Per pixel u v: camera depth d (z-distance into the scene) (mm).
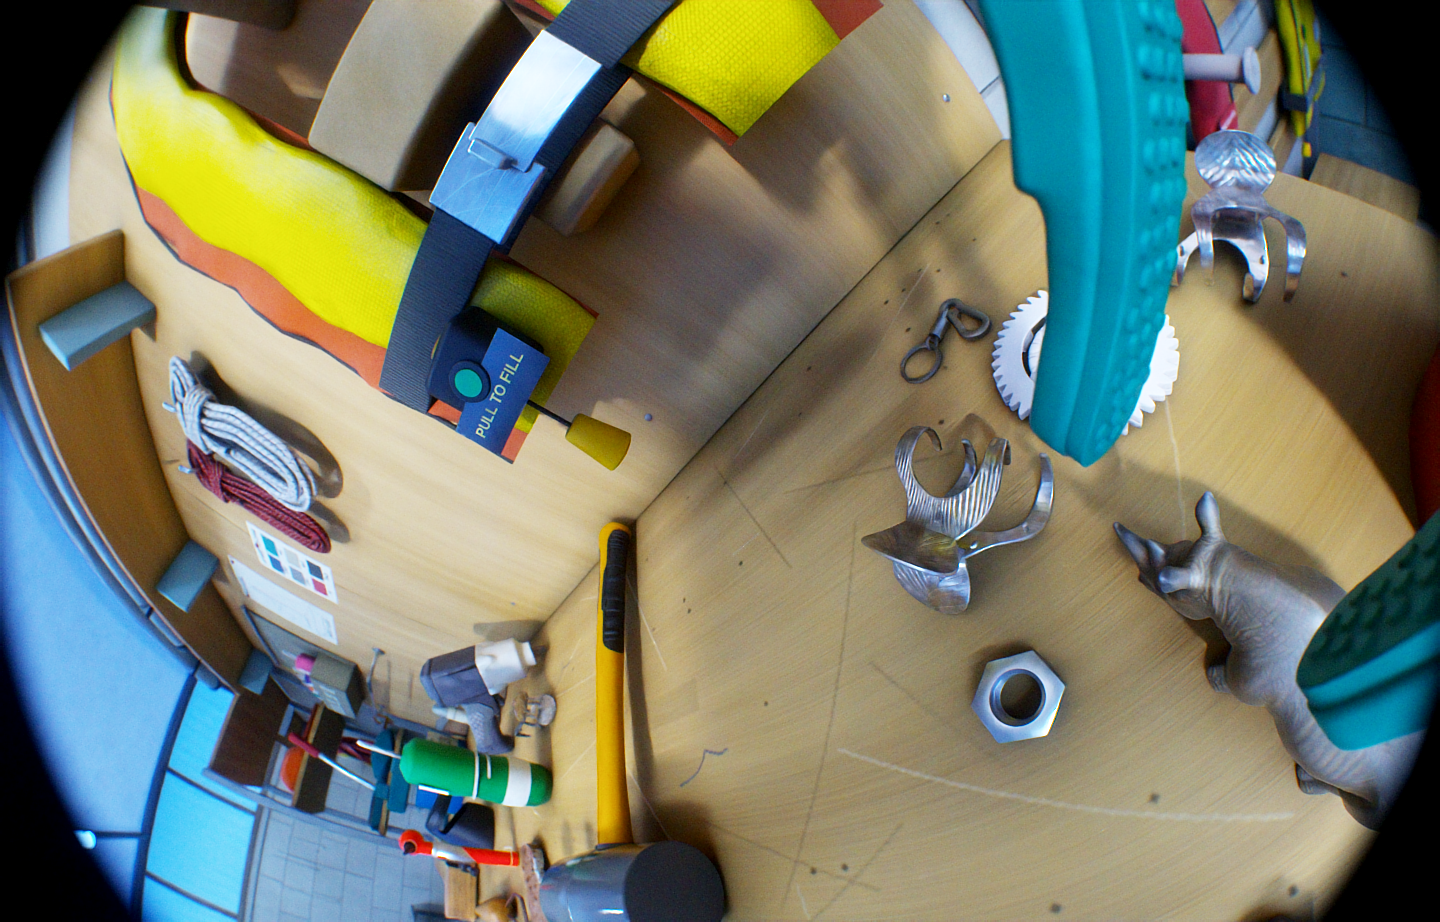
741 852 141
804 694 174
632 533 445
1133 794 50
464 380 158
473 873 308
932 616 145
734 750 185
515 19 95
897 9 155
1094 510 107
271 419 260
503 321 181
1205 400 77
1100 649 85
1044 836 64
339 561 417
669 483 426
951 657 129
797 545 232
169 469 222
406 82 88
